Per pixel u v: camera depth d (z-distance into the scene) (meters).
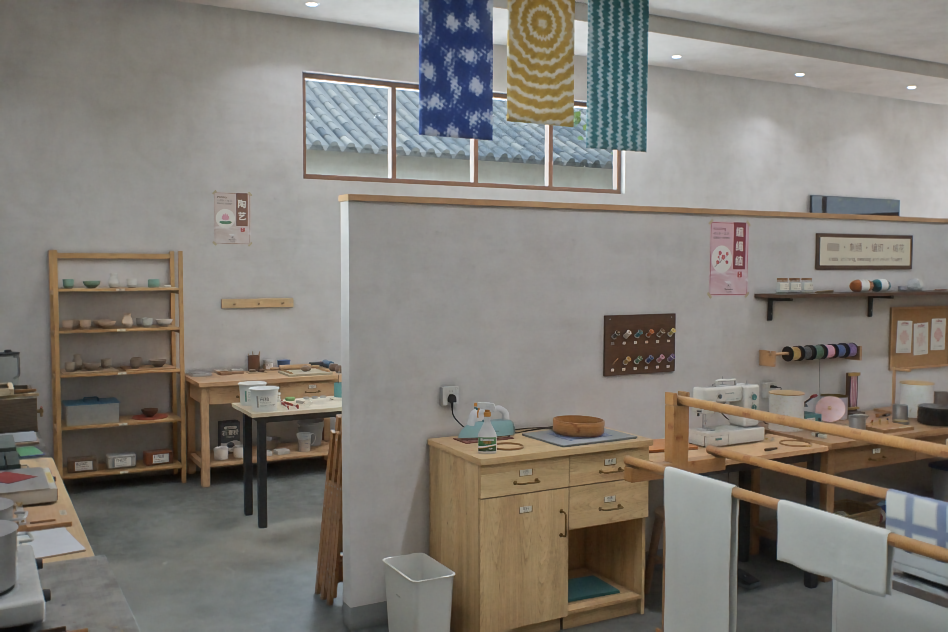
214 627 4.270
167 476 7.280
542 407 4.676
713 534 2.220
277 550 5.415
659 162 9.595
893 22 8.220
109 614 2.175
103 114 6.977
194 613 4.440
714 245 5.178
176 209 7.273
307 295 7.831
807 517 1.969
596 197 9.231
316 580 4.670
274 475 7.324
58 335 6.578
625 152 9.375
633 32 4.877
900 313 5.970
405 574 4.199
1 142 6.657
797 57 8.954
